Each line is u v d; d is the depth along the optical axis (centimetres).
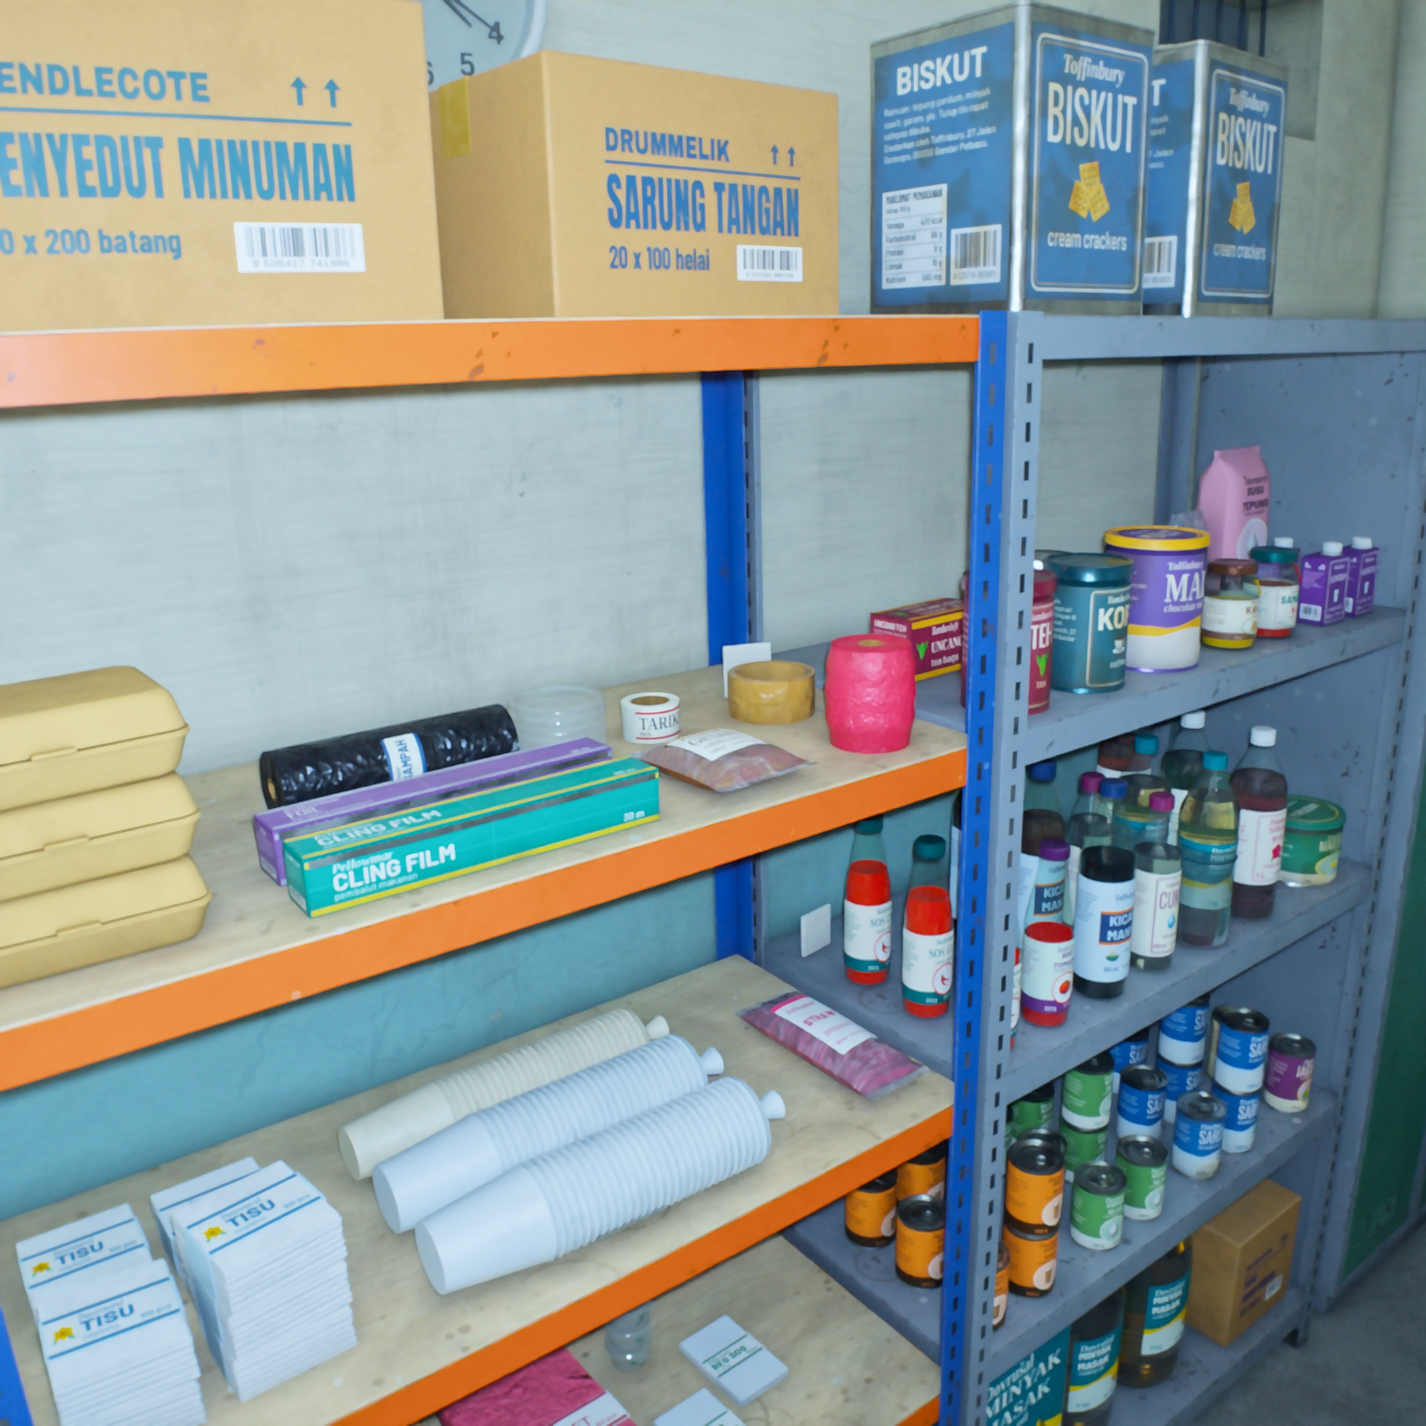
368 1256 116.2
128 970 83.8
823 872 182.1
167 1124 130.4
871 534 173.7
